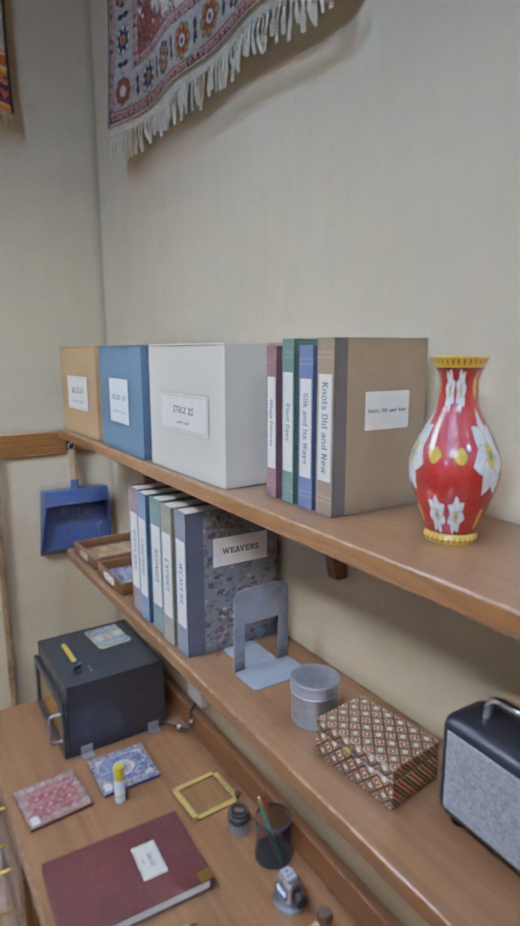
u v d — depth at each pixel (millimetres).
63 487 2115
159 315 1712
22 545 2070
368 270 997
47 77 1886
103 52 1856
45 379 2025
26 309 1959
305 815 1338
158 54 1446
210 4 1221
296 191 1134
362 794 841
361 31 955
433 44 844
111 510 2224
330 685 977
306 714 978
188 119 1453
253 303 1298
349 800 830
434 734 972
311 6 964
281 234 1188
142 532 1349
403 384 863
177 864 1269
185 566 1179
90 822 1418
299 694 977
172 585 1236
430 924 674
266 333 1268
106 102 1878
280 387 919
